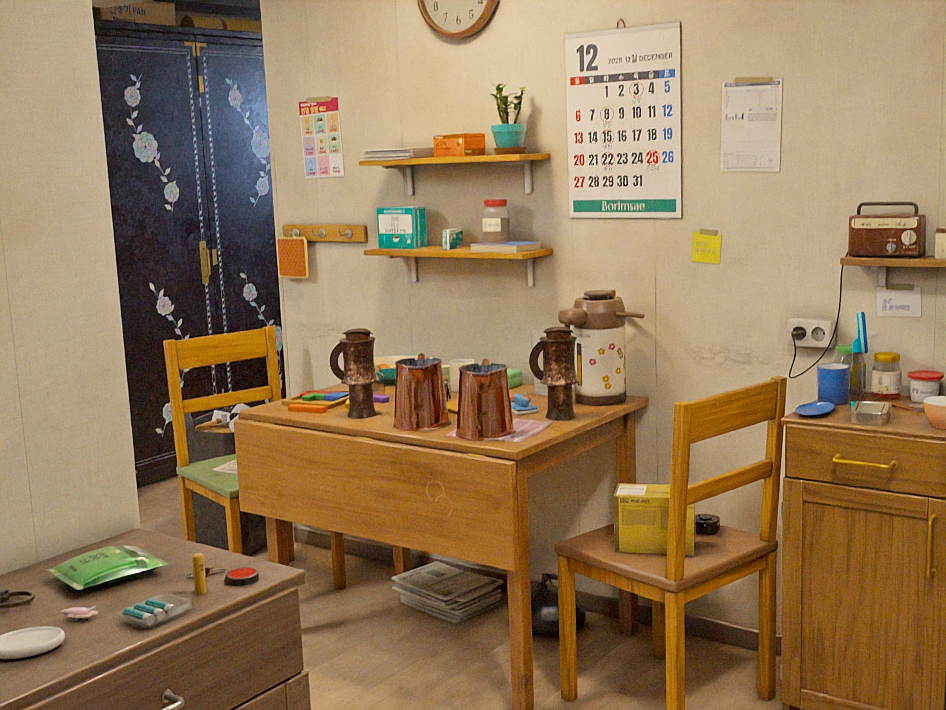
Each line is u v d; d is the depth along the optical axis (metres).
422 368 3.026
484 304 3.696
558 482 3.635
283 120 4.098
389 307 3.941
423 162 3.536
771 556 2.942
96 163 1.806
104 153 1.816
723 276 3.185
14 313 1.709
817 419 2.713
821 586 2.742
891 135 2.855
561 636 3.028
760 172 3.073
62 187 1.760
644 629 3.487
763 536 2.941
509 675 3.216
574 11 3.328
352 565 4.136
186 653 1.501
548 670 3.237
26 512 1.749
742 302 3.164
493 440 2.920
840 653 2.741
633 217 3.316
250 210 5.608
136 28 4.996
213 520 4.226
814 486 2.705
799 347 3.087
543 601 3.475
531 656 2.983
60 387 1.782
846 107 2.910
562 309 3.520
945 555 2.548
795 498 2.739
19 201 1.703
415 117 3.740
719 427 2.711
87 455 1.831
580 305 3.242
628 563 2.823
